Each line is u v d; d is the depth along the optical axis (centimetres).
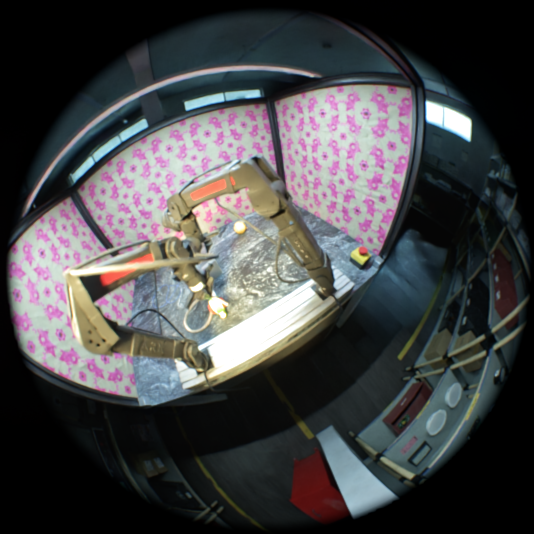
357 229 66.8
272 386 101.9
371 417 66.0
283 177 94.7
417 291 124.8
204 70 13.6
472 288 52.0
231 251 80.1
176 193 29.8
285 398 93.8
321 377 100.3
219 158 70.0
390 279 143.9
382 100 19.2
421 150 20.0
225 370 39.1
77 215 33.4
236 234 89.8
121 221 58.6
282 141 74.3
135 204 59.2
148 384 38.2
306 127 54.0
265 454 61.2
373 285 144.2
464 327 39.0
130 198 55.4
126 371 37.2
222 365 40.8
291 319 47.3
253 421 83.1
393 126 23.8
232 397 98.3
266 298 58.4
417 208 199.2
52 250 16.5
